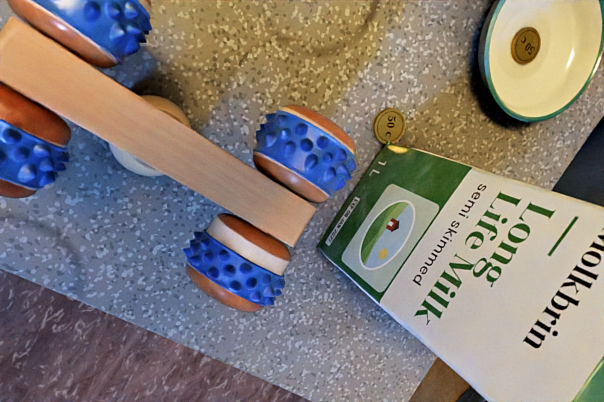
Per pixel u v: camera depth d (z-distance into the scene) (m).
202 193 0.210
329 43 0.319
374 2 0.324
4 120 0.175
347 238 0.328
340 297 0.372
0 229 0.276
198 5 0.285
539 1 0.360
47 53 0.181
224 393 1.426
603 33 0.366
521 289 0.217
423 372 0.423
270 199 0.221
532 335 0.204
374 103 0.342
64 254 0.291
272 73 0.310
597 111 0.421
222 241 0.219
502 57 0.363
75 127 0.277
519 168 0.406
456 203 0.270
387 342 0.400
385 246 0.296
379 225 0.309
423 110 0.358
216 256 0.217
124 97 0.193
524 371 0.200
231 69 0.300
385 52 0.335
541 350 0.199
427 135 0.365
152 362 1.320
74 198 0.286
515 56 0.364
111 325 1.254
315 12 0.311
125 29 0.190
